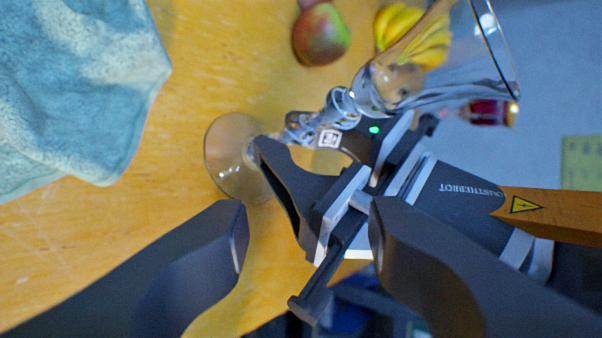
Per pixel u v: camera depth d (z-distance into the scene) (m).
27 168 0.199
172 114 0.277
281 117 0.389
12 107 0.157
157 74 0.248
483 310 0.060
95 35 0.201
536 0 1.062
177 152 0.283
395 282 0.089
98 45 0.204
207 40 0.299
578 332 0.055
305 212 0.149
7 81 0.159
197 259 0.083
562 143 1.029
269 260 0.391
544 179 1.061
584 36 0.988
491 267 0.071
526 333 0.055
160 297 0.075
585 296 0.126
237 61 0.329
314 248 0.158
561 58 1.025
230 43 0.320
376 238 0.095
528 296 0.063
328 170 0.482
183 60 0.281
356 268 0.580
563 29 1.020
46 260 0.213
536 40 1.065
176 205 0.286
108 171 0.208
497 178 1.147
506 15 1.117
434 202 0.146
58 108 0.207
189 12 0.283
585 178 0.994
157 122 0.267
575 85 1.005
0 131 0.162
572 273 0.134
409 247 0.080
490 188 0.148
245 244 0.107
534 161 1.077
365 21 0.540
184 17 0.279
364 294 0.988
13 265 0.200
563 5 1.018
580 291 0.126
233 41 0.323
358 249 0.147
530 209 0.133
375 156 0.188
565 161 1.022
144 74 0.239
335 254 0.145
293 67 0.400
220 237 0.087
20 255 0.202
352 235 0.152
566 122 1.021
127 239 0.254
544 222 0.126
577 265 0.136
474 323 0.063
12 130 0.160
